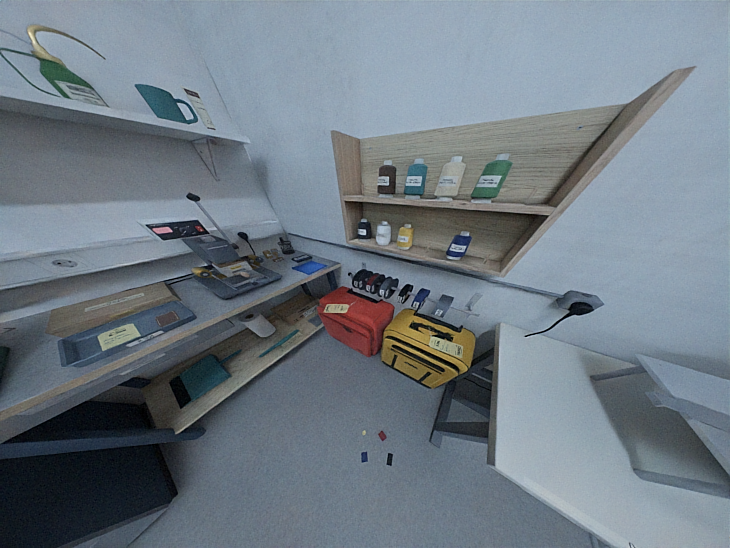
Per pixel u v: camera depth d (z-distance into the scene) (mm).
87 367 398
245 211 890
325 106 489
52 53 415
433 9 298
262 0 405
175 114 518
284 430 830
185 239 602
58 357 419
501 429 370
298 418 874
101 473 546
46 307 563
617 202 337
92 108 400
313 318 1280
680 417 398
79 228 546
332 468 722
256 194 894
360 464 734
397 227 633
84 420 647
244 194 852
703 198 288
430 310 879
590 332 536
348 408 919
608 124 283
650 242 350
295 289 1442
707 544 253
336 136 434
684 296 377
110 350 419
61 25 409
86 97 414
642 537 257
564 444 350
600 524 266
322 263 969
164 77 543
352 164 517
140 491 572
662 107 256
